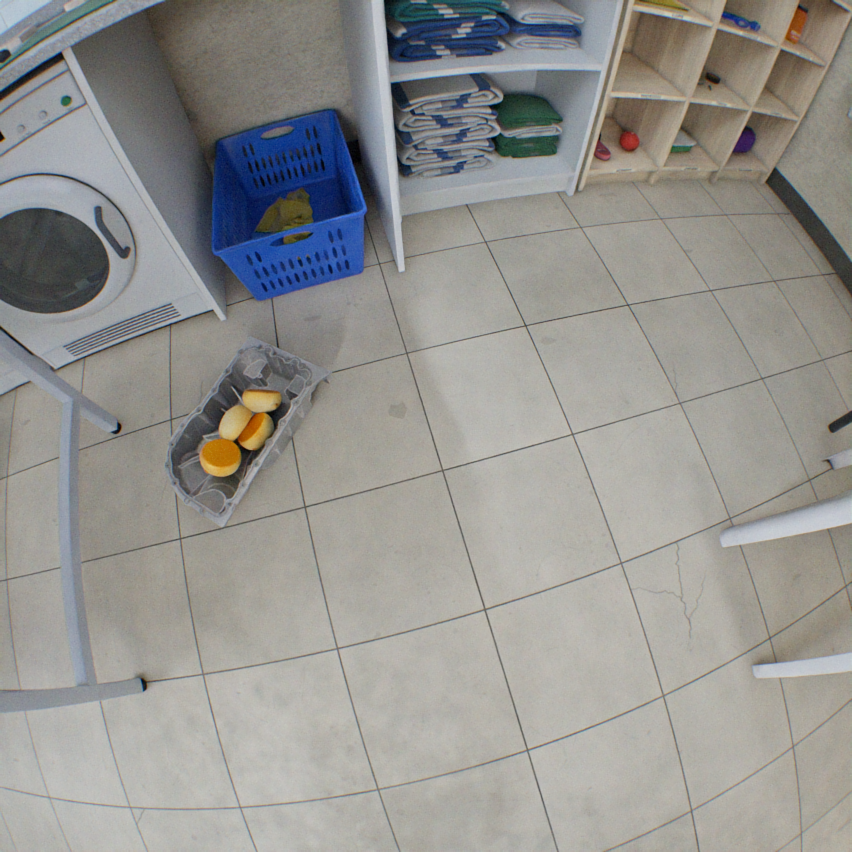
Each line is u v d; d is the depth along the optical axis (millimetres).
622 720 843
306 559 986
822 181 1194
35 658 874
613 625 921
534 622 930
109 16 384
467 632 926
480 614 939
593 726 842
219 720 852
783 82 1078
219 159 1162
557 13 846
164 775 792
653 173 1387
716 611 918
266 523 1016
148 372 1171
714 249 1318
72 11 475
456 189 1274
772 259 1315
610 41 849
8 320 910
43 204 657
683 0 815
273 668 899
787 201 1421
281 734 845
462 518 1015
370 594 958
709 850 691
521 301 1226
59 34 373
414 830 766
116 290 962
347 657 909
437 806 788
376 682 890
